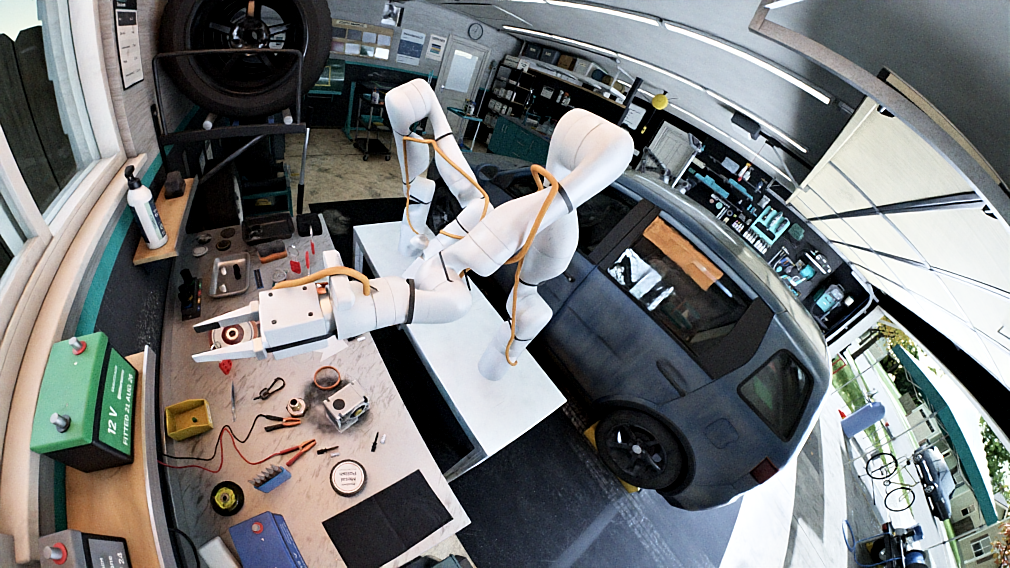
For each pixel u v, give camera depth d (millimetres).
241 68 960
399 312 371
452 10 3644
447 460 1469
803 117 1146
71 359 167
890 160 473
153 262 522
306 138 1612
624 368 1464
